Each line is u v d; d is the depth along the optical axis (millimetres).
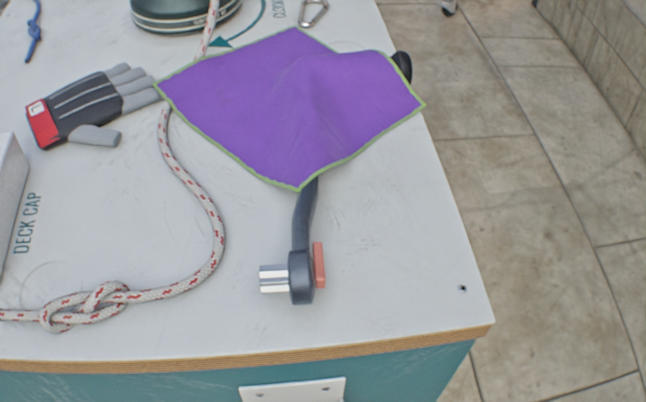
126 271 424
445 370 480
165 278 421
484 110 1878
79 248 438
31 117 516
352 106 548
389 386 492
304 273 380
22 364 373
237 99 565
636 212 1570
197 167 502
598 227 1529
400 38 2173
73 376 404
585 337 1282
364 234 454
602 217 1556
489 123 1831
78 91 548
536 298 1368
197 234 451
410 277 426
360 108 549
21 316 377
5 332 378
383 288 419
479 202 1590
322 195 482
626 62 1762
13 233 446
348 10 697
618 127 1851
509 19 2333
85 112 527
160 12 620
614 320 1310
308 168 454
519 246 1483
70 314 381
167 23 629
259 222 461
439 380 501
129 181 490
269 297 413
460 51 2125
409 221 463
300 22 661
